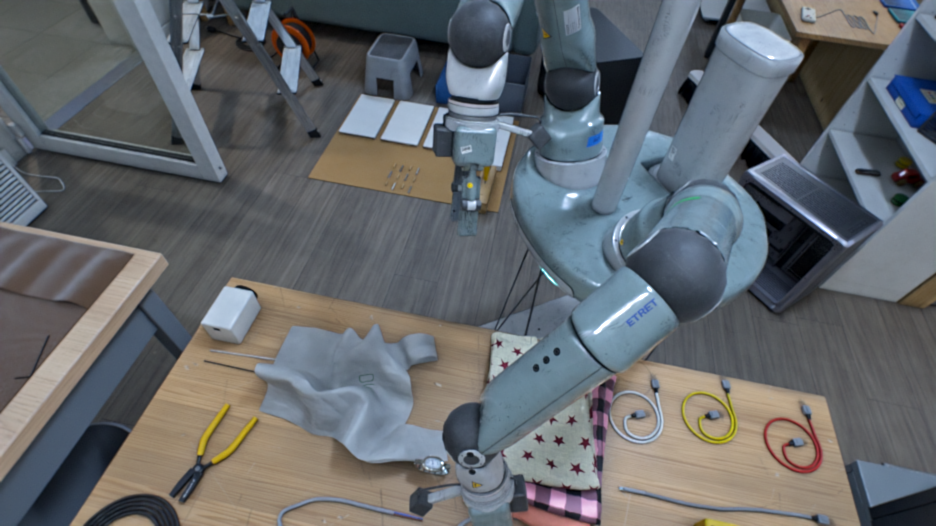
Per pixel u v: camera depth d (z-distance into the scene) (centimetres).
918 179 202.4
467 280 203.7
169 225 212.2
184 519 74.6
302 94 279.9
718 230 50.0
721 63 83.9
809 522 80.0
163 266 92.3
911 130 183.3
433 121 271.0
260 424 84.3
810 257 202.9
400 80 274.9
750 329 197.2
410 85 282.0
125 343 91.5
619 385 93.2
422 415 87.1
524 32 284.2
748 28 82.5
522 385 48.3
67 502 115.9
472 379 92.1
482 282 203.5
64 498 115.1
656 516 79.1
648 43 71.8
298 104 242.0
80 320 81.4
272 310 98.8
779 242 207.4
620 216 96.9
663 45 69.8
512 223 226.1
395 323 98.7
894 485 102.4
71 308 82.6
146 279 88.6
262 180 233.5
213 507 75.9
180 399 86.2
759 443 87.8
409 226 220.8
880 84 203.7
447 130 58.5
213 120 259.8
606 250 89.4
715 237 47.6
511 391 49.1
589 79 91.7
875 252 192.0
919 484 102.9
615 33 249.6
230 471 79.3
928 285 198.7
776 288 207.0
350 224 219.3
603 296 45.4
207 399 86.5
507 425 49.7
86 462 118.1
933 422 176.7
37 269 86.4
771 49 78.3
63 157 234.7
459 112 57.1
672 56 70.9
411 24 293.9
